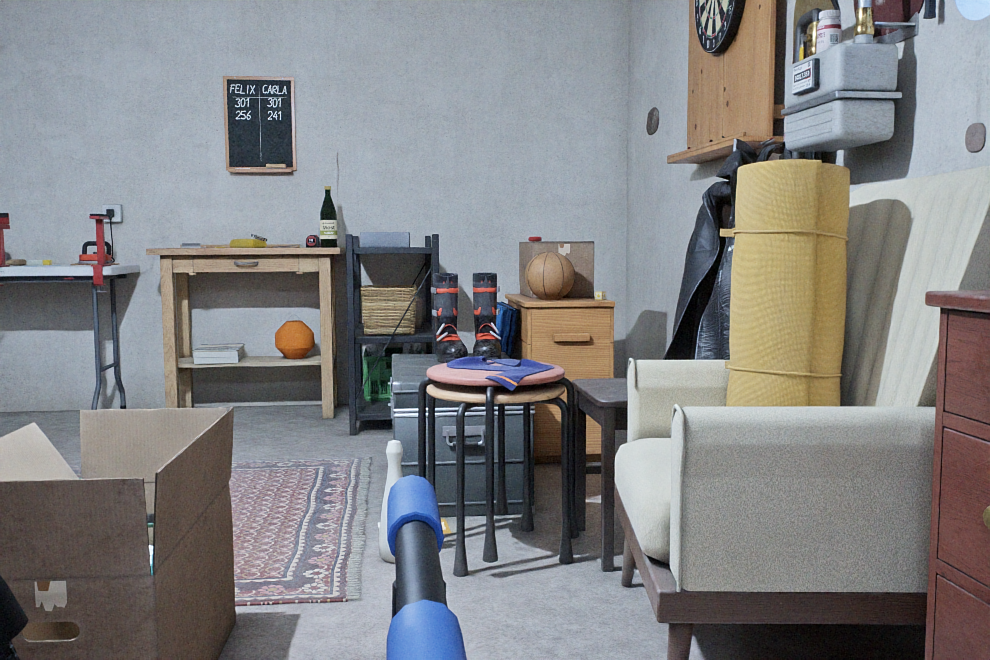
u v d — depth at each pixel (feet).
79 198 15.510
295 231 15.966
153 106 15.500
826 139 7.612
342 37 15.739
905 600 5.182
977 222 5.281
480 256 16.373
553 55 16.174
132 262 15.708
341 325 16.214
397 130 15.995
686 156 11.694
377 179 16.038
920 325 5.947
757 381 6.475
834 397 6.497
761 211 6.489
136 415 6.693
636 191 15.914
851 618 5.200
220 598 6.368
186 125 15.590
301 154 15.851
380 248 13.505
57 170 15.427
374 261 16.170
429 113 16.029
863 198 7.100
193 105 15.572
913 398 5.731
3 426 14.429
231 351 14.809
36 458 6.323
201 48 15.497
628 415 7.413
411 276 16.269
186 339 15.568
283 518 9.439
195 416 6.726
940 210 6.064
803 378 6.358
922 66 7.371
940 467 4.675
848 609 5.195
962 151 6.876
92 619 4.824
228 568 6.644
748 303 6.548
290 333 15.106
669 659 5.322
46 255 15.539
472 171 16.211
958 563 4.535
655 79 14.686
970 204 5.578
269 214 15.889
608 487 7.839
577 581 7.702
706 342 7.955
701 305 8.966
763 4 9.908
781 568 5.171
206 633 5.931
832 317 6.451
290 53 15.668
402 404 9.359
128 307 15.773
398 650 1.086
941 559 4.678
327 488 10.593
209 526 6.057
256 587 7.541
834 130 7.447
